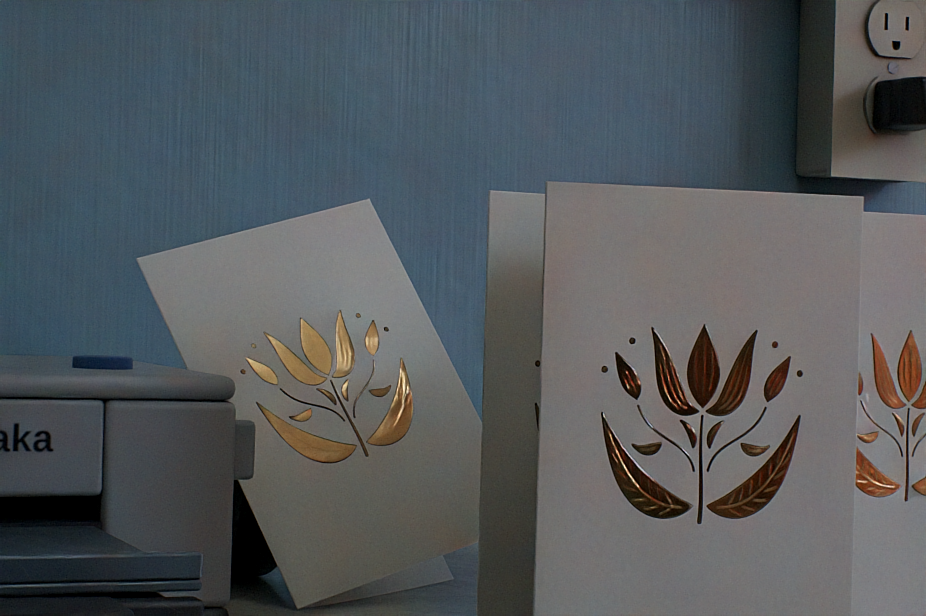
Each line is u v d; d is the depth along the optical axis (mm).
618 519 618
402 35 973
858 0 1029
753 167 1050
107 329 919
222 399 652
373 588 778
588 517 616
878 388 724
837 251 638
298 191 953
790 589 634
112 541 597
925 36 1046
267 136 947
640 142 1024
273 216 949
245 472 684
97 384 634
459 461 787
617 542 618
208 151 937
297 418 768
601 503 617
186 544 646
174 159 930
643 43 1024
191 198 934
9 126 901
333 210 818
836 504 638
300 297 793
